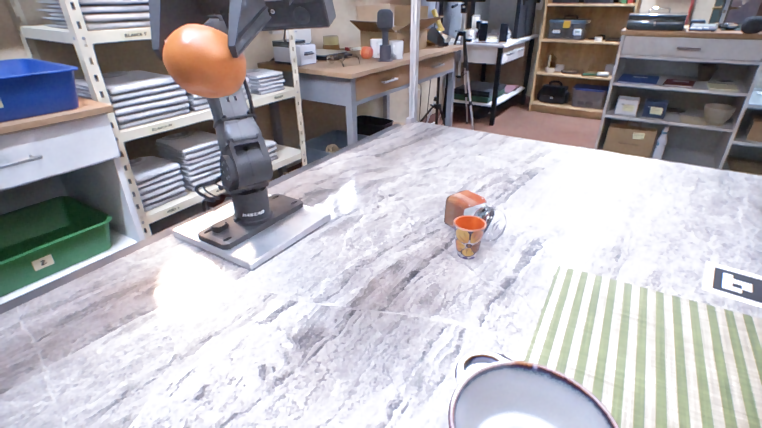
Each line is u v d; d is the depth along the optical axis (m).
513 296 0.596
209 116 1.700
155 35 0.351
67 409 0.443
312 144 2.583
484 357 0.433
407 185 0.935
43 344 0.524
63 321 0.559
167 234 0.760
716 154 3.044
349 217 0.806
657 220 0.788
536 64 4.452
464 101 4.268
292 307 0.579
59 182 1.668
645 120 2.915
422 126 1.336
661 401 0.443
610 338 0.522
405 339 0.524
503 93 4.481
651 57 2.756
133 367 0.490
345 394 0.454
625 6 4.129
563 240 0.727
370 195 0.891
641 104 3.273
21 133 1.131
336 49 2.657
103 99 1.366
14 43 1.479
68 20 1.255
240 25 0.345
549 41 4.302
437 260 0.676
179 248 0.713
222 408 0.441
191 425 0.424
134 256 0.693
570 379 0.393
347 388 0.461
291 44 1.960
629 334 0.528
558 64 4.560
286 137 2.661
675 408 0.436
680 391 0.454
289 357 0.500
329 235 0.747
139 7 1.408
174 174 1.677
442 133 1.270
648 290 0.604
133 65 1.810
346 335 0.531
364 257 0.685
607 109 3.055
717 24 2.660
